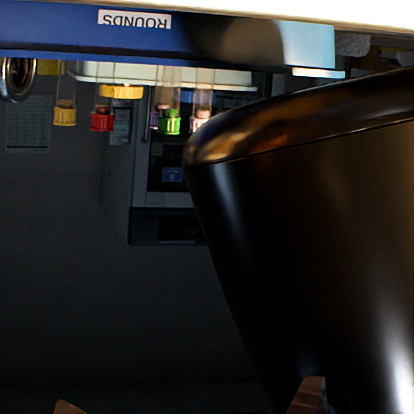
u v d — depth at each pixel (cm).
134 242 362.9
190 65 48.3
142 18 47.8
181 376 460.5
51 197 418.9
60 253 426.3
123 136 362.9
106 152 412.0
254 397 450.3
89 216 426.6
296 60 50.5
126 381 451.7
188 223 368.0
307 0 21.4
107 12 47.3
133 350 449.0
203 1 20.6
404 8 22.2
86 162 420.3
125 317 443.7
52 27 46.7
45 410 412.2
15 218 415.8
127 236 367.4
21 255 420.6
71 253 427.9
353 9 21.8
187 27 48.6
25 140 408.9
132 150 361.1
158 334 451.2
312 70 50.2
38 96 405.9
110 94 91.6
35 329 430.9
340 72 51.2
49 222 421.2
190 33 48.7
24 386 435.6
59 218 422.3
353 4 21.8
